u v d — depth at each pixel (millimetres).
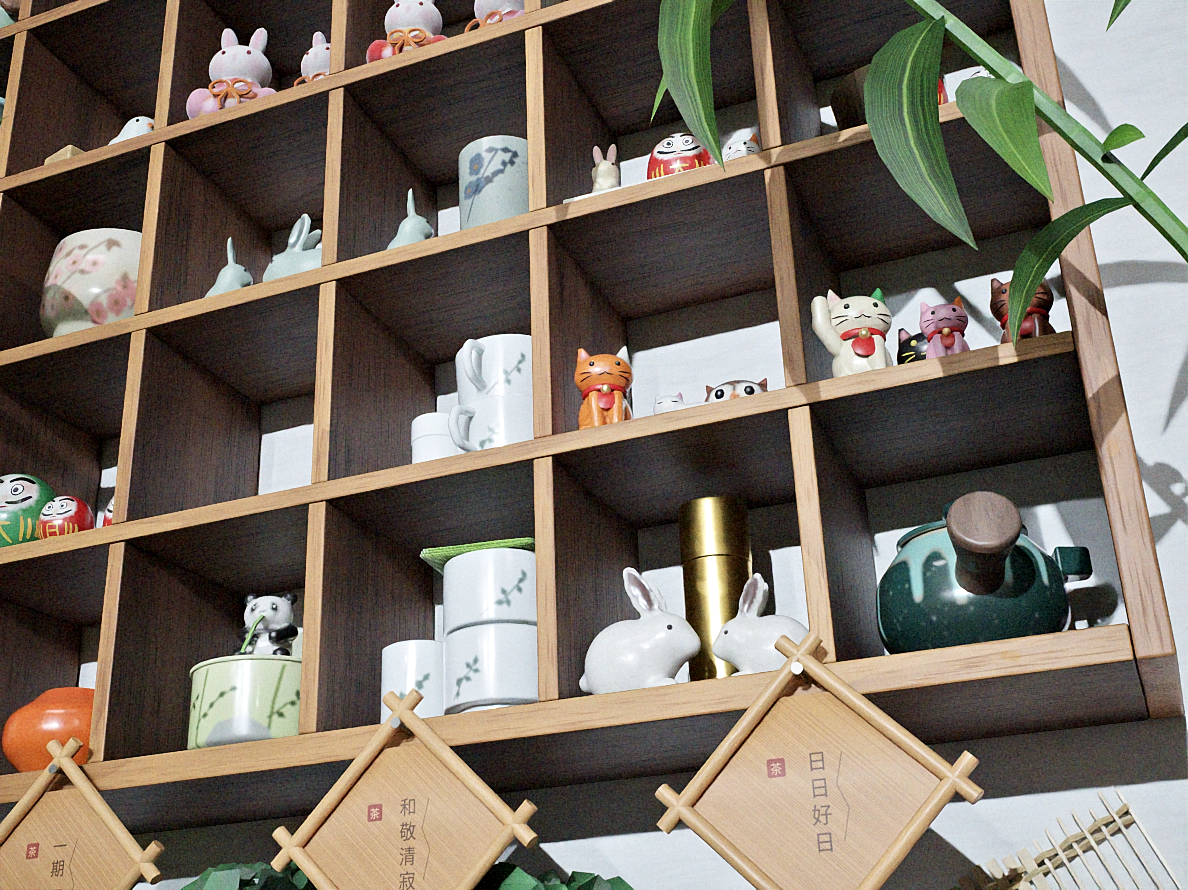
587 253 648
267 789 614
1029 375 529
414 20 721
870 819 473
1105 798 542
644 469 598
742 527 593
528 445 586
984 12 672
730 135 727
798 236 589
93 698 651
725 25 674
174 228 734
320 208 802
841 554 549
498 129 741
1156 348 604
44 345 719
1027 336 541
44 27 819
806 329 567
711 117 439
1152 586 471
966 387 536
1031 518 598
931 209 418
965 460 601
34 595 720
